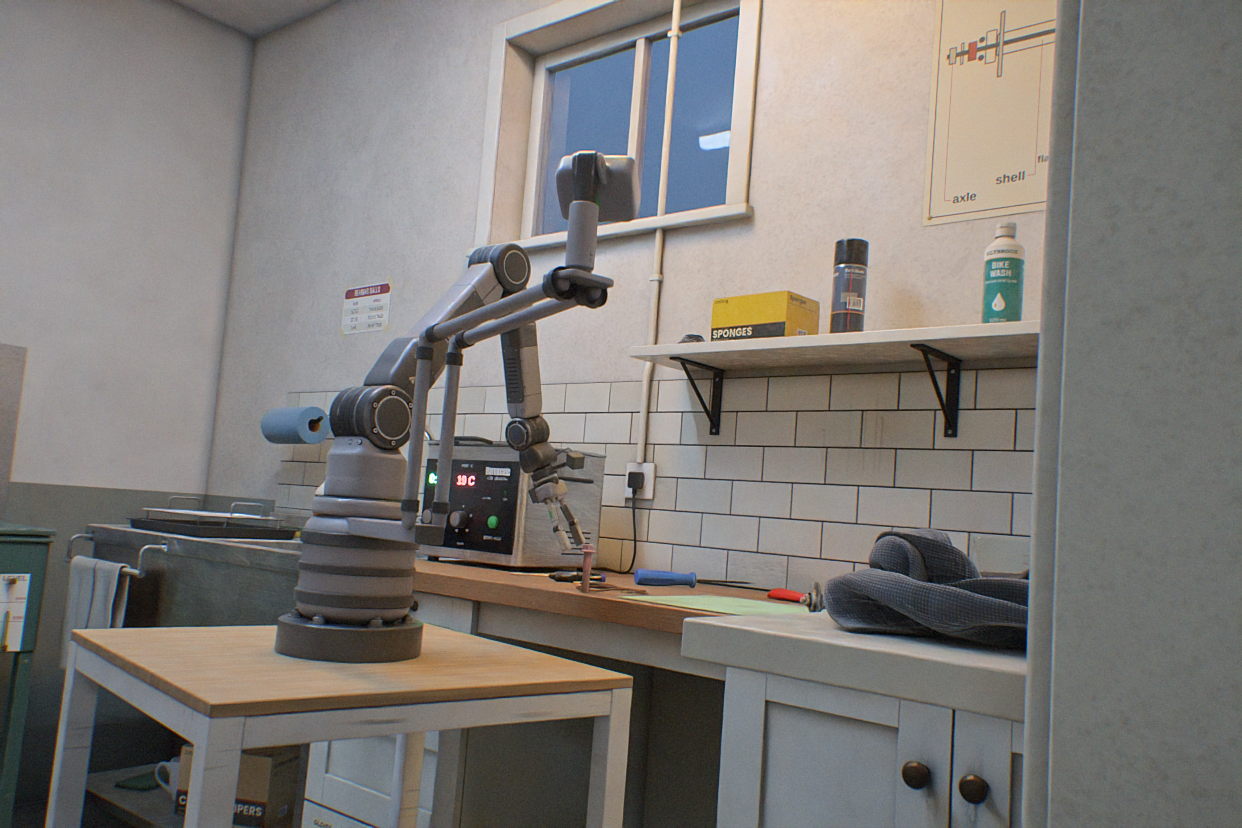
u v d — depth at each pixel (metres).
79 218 3.350
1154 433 0.356
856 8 2.176
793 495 2.121
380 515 1.432
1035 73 1.911
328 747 2.099
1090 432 0.369
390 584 1.432
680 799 2.200
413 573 1.479
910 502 1.957
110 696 3.427
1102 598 0.361
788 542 2.116
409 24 3.207
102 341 3.403
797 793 1.420
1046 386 0.389
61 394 3.307
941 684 0.469
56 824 1.459
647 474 2.364
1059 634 0.368
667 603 1.600
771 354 2.026
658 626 1.570
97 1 3.397
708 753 2.168
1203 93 0.360
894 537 0.611
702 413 2.295
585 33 2.812
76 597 2.738
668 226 2.407
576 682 1.374
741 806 1.465
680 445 2.326
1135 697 0.351
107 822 3.117
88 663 1.427
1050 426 0.386
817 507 2.082
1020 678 0.447
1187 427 0.350
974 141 1.970
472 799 1.872
